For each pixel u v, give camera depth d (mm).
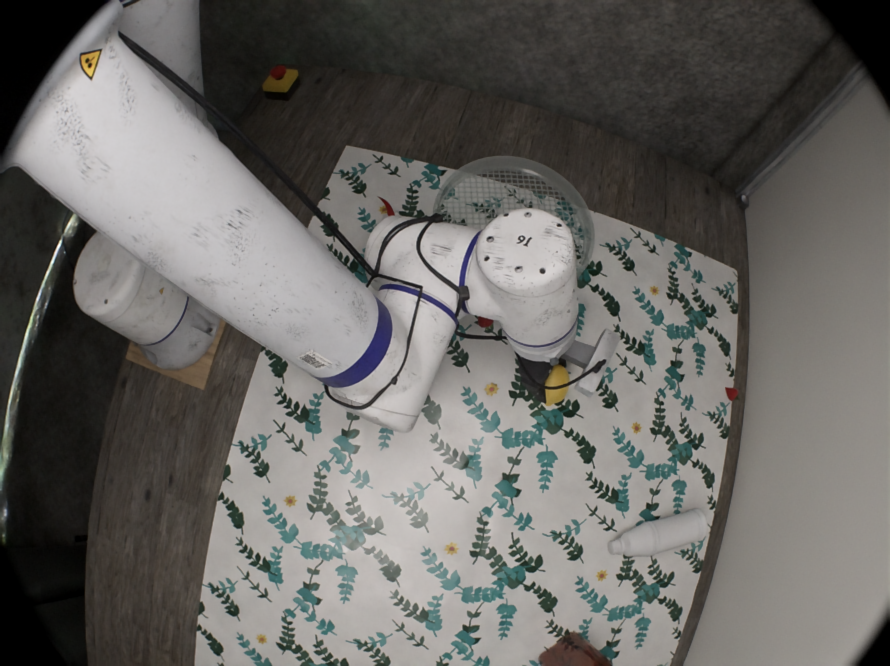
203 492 719
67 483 1444
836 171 604
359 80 962
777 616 527
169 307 622
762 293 871
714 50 950
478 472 779
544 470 791
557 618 728
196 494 716
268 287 298
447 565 736
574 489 788
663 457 816
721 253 944
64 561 1002
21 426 1453
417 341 483
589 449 807
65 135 139
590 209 927
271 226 285
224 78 1535
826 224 647
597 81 1266
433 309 495
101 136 157
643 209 944
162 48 256
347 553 723
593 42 1110
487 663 697
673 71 1103
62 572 936
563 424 813
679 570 764
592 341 855
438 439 787
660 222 941
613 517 782
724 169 1378
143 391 746
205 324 758
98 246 508
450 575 731
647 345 866
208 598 670
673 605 746
